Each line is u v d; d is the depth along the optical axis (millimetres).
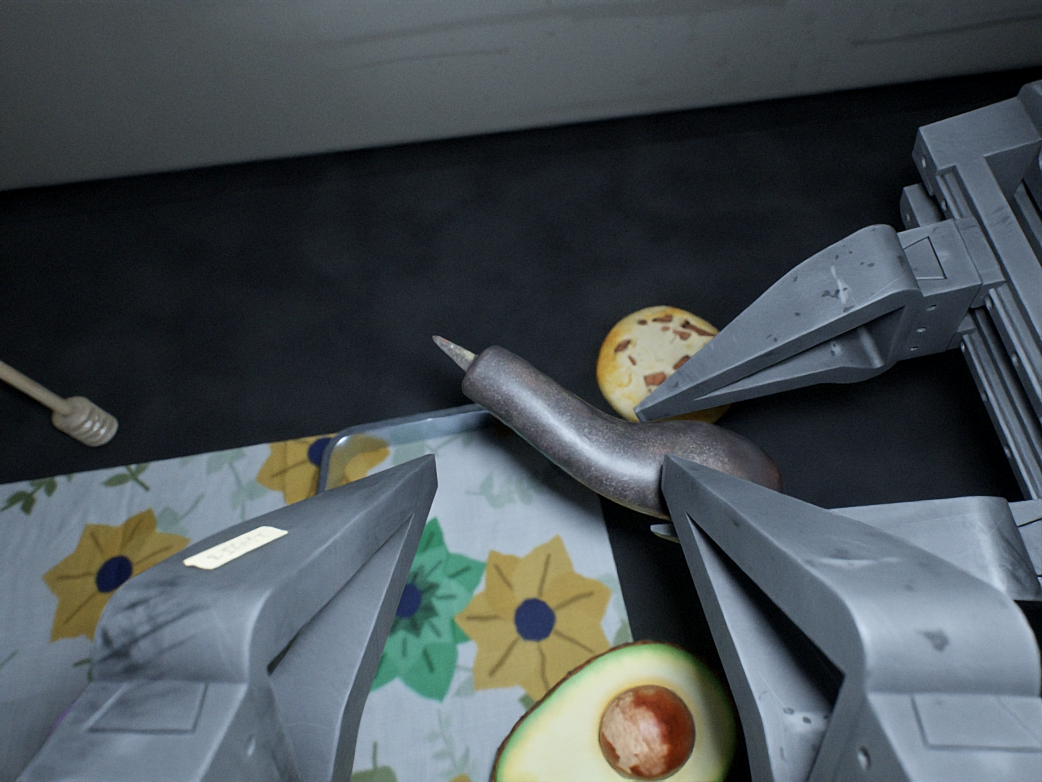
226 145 436
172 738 63
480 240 413
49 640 287
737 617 107
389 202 432
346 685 100
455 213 426
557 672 277
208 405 350
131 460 333
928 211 170
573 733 236
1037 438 140
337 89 413
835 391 351
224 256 408
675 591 296
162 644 69
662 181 440
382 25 381
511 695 273
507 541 308
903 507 121
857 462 329
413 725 267
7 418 347
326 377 359
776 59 451
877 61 468
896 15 436
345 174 450
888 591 70
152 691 68
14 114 391
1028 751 60
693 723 230
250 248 411
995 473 325
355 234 417
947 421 340
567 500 319
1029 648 65
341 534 92
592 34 409
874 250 138
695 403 174
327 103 421
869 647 66
